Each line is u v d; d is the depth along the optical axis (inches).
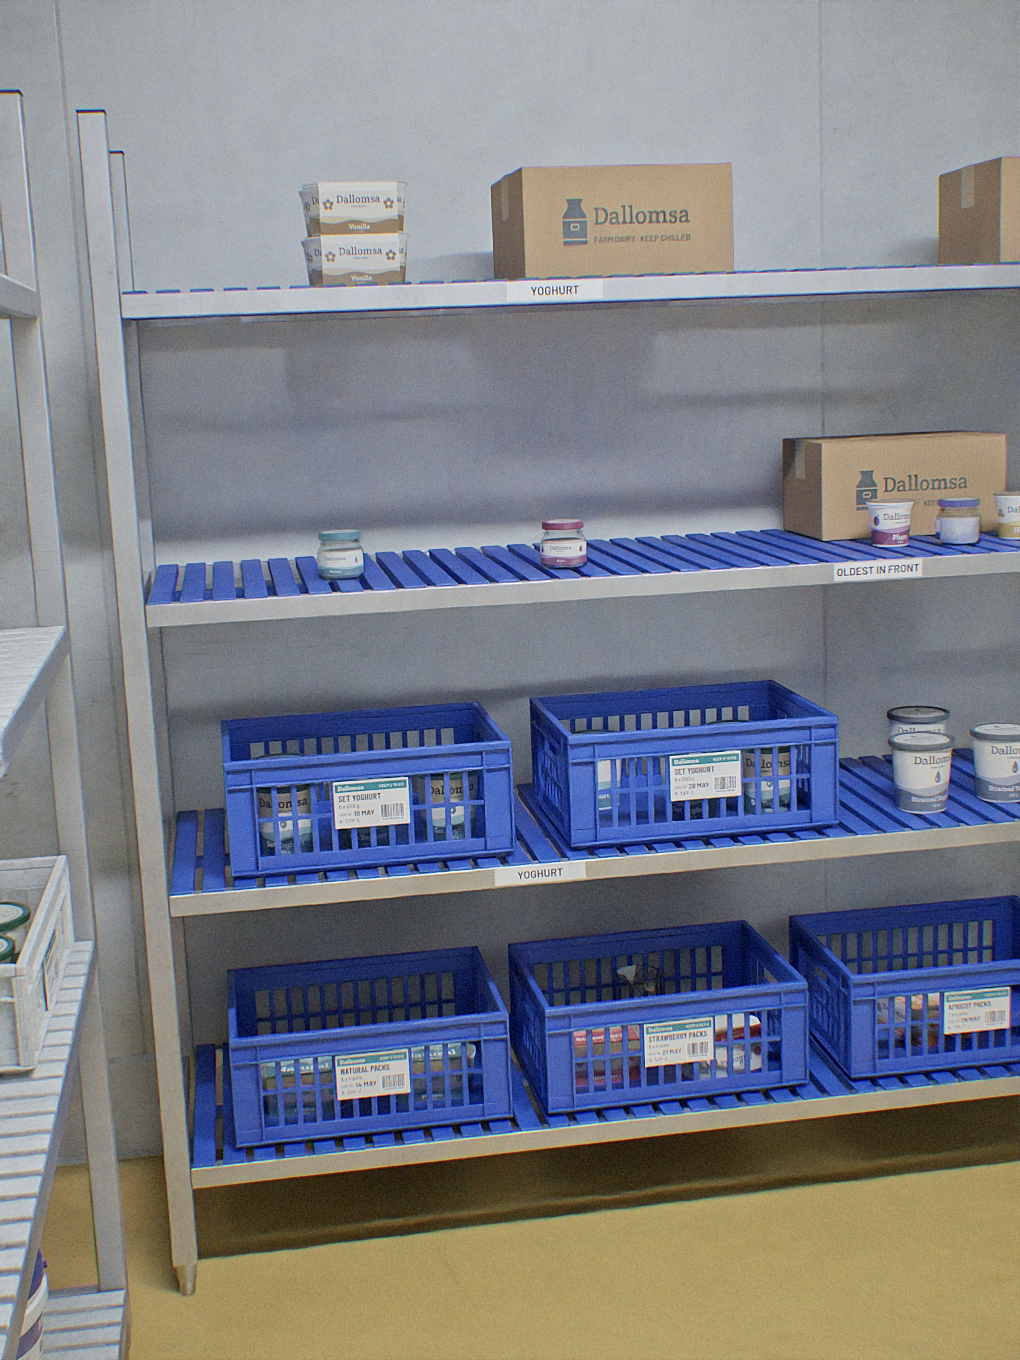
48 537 80.79
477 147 106.36
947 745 99.96
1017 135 111.91
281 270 105.71
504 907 115.43
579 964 109.28
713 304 107.77
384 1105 99.98
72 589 107.01
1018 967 101.68
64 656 79.43
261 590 91.36
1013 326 114.16
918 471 103.48
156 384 105.67
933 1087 101.07
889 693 117.32
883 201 111.21
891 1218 101.22
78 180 102.83
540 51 105.96
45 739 108.37
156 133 103.09
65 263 103.54
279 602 89.63
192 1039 110.01
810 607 115.28
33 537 80.68
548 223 91.31
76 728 82.70
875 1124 113.51
